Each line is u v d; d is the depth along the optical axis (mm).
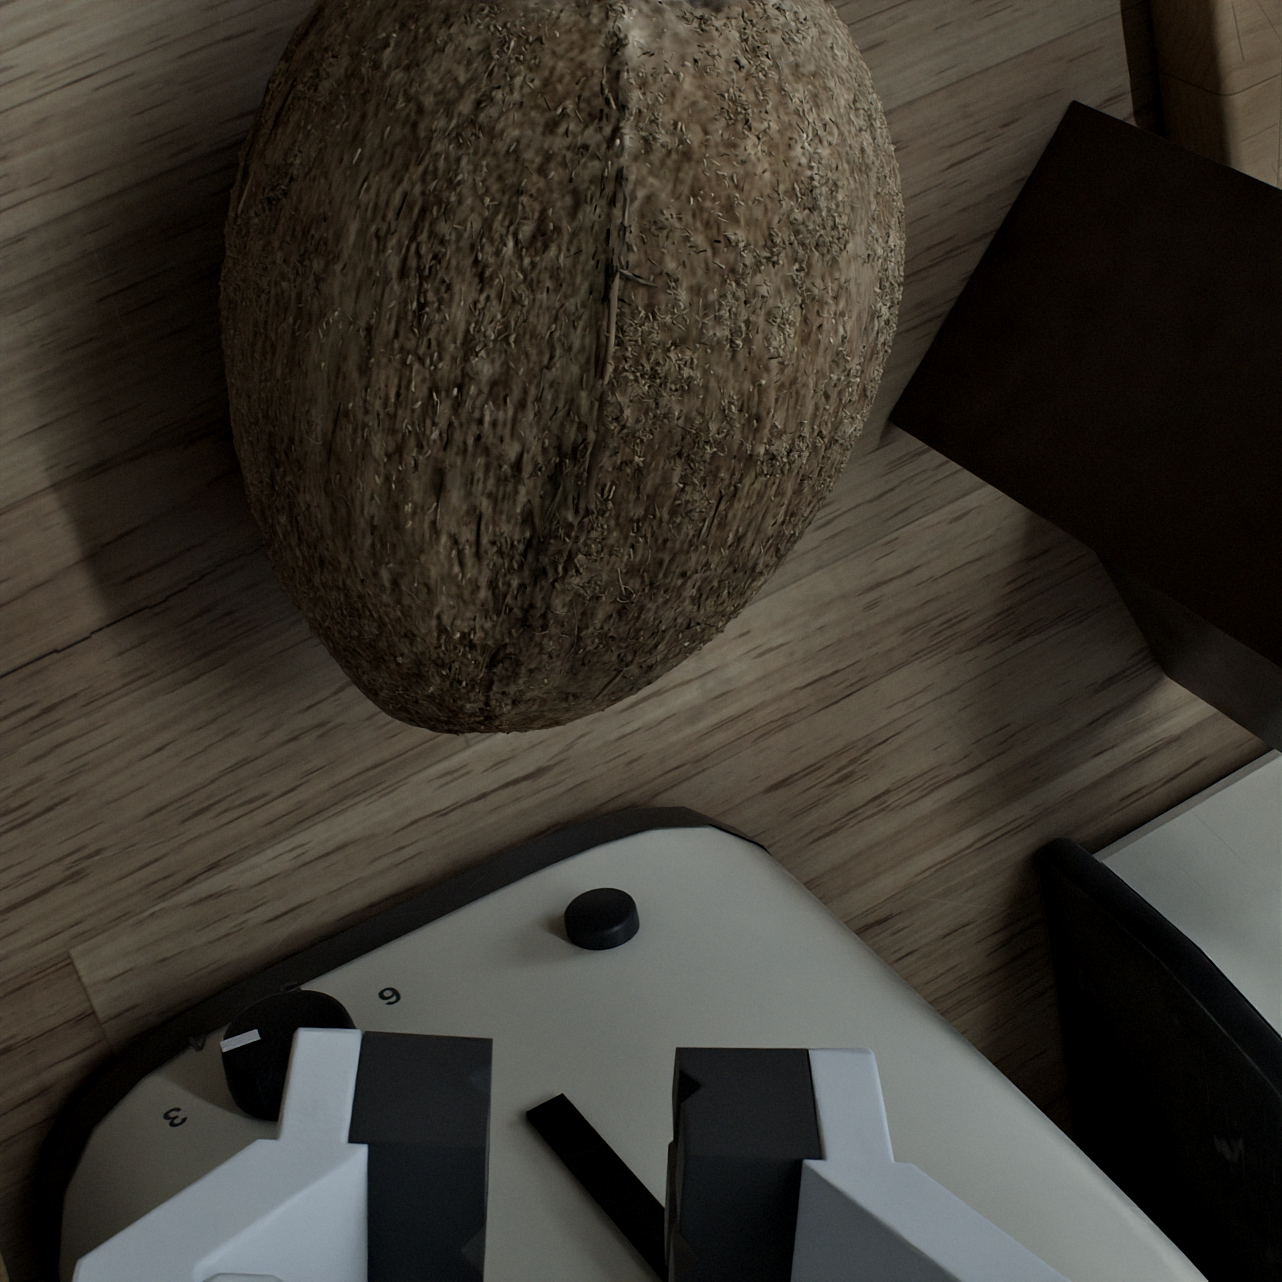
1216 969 555
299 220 370
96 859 466
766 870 502
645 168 348
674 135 348
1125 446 466
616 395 357
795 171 359
